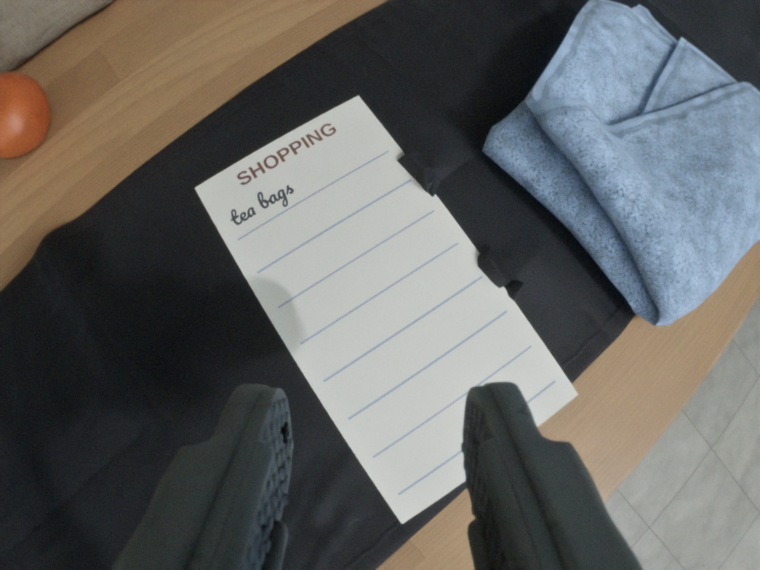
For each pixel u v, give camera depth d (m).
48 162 0.215
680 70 0.210
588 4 0.221
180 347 0.192
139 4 0.243
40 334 0.191
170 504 0.059
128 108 0.223
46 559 0.165
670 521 1.005
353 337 0.194
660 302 0.177
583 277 0.202
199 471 0.066
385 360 0.192
